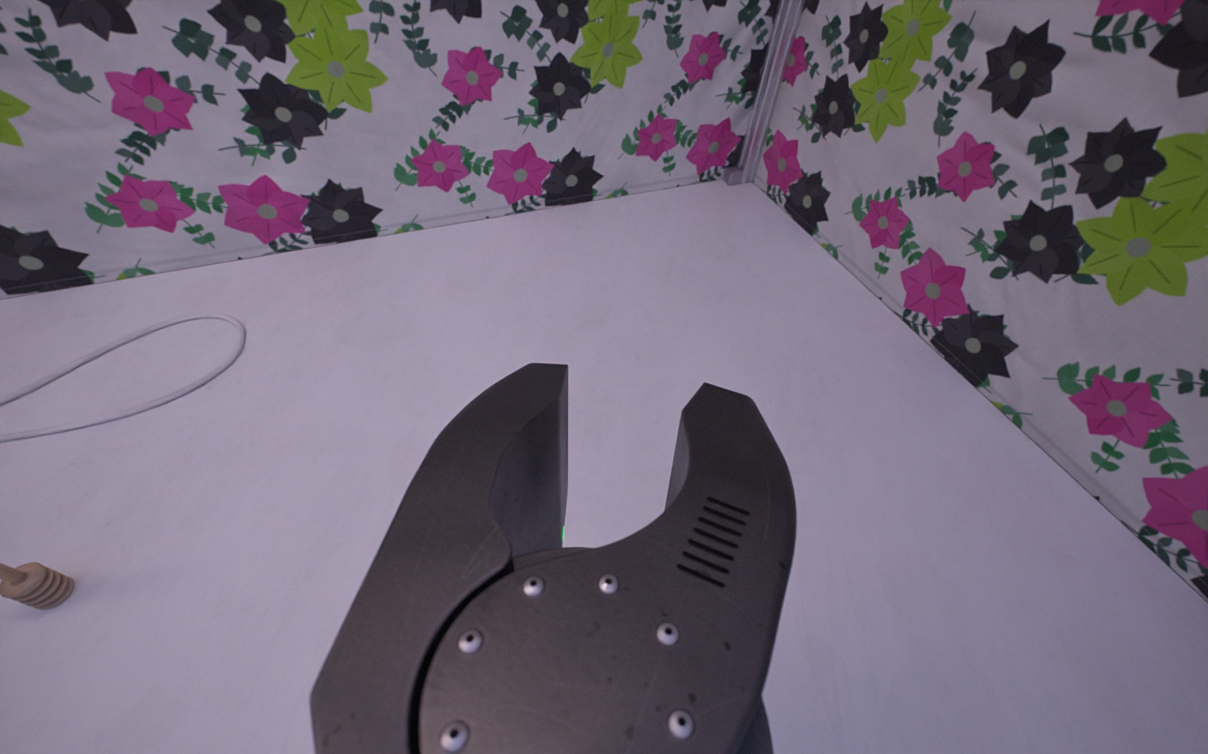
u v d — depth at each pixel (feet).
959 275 1.532
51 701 0.917
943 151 1.479
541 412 0.424
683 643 0.263
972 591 1.167
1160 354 1.152
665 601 0.281
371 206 1.762
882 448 1.406
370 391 1.406
